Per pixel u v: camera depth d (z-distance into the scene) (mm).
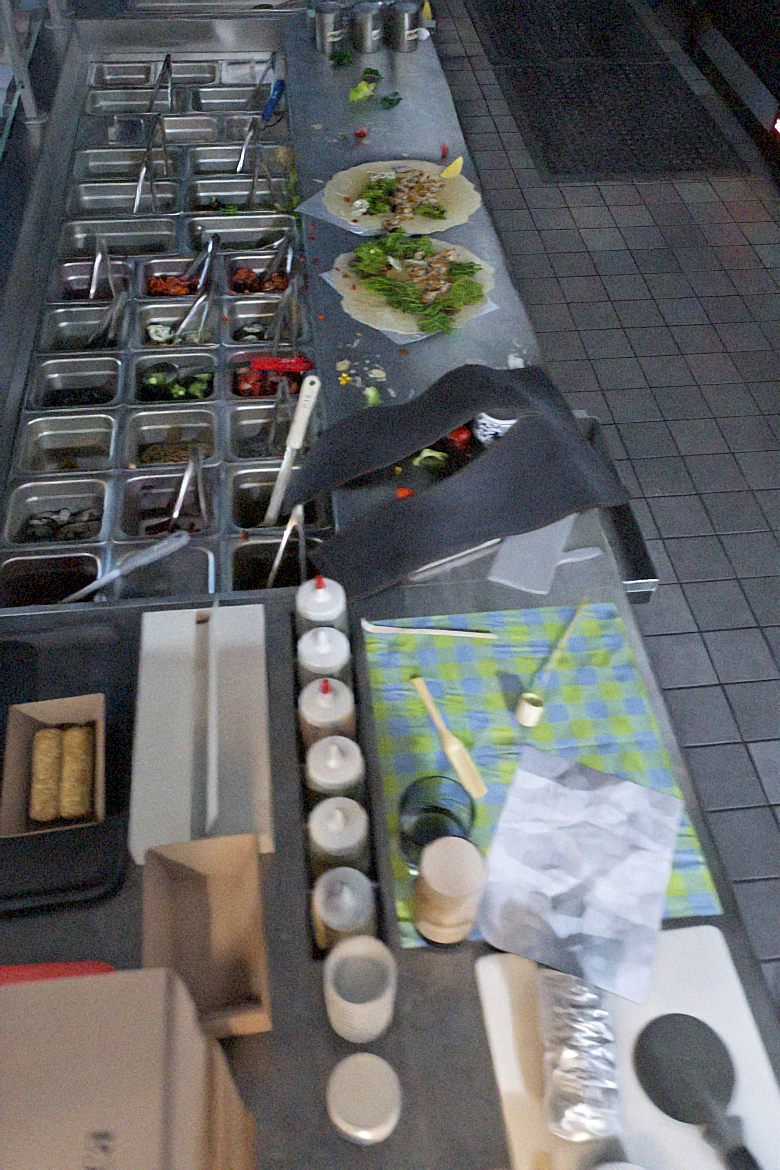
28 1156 445
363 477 1431
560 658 1224
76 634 1212
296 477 1523
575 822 1077
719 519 2561
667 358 3015
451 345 1649
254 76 2507
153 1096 463
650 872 1040
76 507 1568
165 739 1076
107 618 1245
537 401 1498
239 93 2484
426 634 1243
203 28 2557
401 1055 917
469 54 4487
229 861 946
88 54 2572
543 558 1336
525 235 3465
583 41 4592
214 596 1276
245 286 1980
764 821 1994
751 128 4074
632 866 1045
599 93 4227
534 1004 939
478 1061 916
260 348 1765
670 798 1099
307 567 1508
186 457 1677
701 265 3369
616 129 4003
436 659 1218
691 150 3906
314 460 1481
